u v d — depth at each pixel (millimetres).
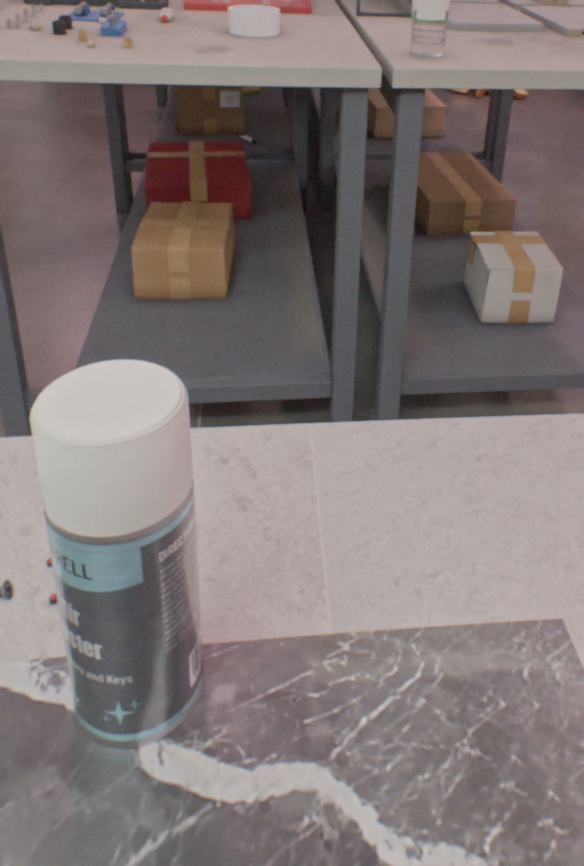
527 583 498
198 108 3109
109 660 368
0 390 1540
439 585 493
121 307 1882
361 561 507
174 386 351
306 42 1506
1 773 383
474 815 374
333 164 2914
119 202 2877
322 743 400
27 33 1445
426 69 1345
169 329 1800
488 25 1699
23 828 363
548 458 606
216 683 427
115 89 2697
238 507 545
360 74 1334
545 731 412
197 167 2442
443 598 484
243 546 514
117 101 2716
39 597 474
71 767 386
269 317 1868
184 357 1699
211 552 509
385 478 577
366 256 2196
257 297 1954
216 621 463
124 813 369
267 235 2295
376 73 1336
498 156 2984
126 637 362
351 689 426
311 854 357
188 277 1901
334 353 1600
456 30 1695
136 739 393
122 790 378
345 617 469
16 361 1516
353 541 522
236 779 384
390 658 444
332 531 529
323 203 2979
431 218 2318
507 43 1582
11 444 596
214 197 2341
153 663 376
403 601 481
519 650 452
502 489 573
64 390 345
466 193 2367
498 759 398
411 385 1669
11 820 365
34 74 1270
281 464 586
